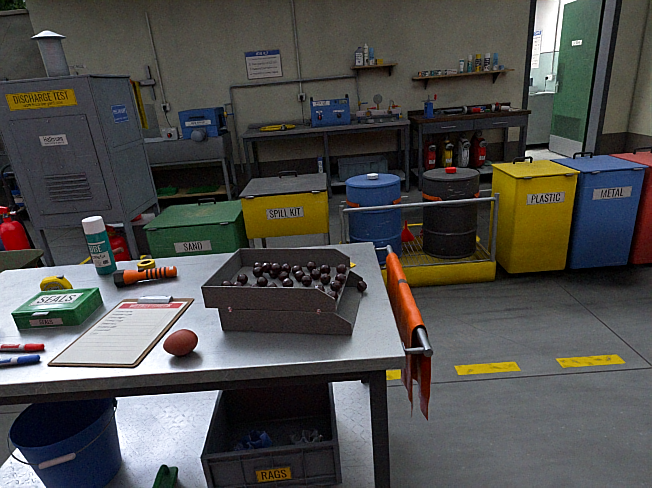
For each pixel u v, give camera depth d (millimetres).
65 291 1243
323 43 5171
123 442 1514
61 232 4824
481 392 1912
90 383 939
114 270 1498
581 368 2007
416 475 1545
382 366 928
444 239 2857
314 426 1493
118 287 1372
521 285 2805
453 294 2766
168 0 4992
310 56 5223
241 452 1219
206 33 5123
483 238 3627
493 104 4944
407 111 5468
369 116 5013
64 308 1143
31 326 1157
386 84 5347
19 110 2467
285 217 2726
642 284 2690
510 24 5110
